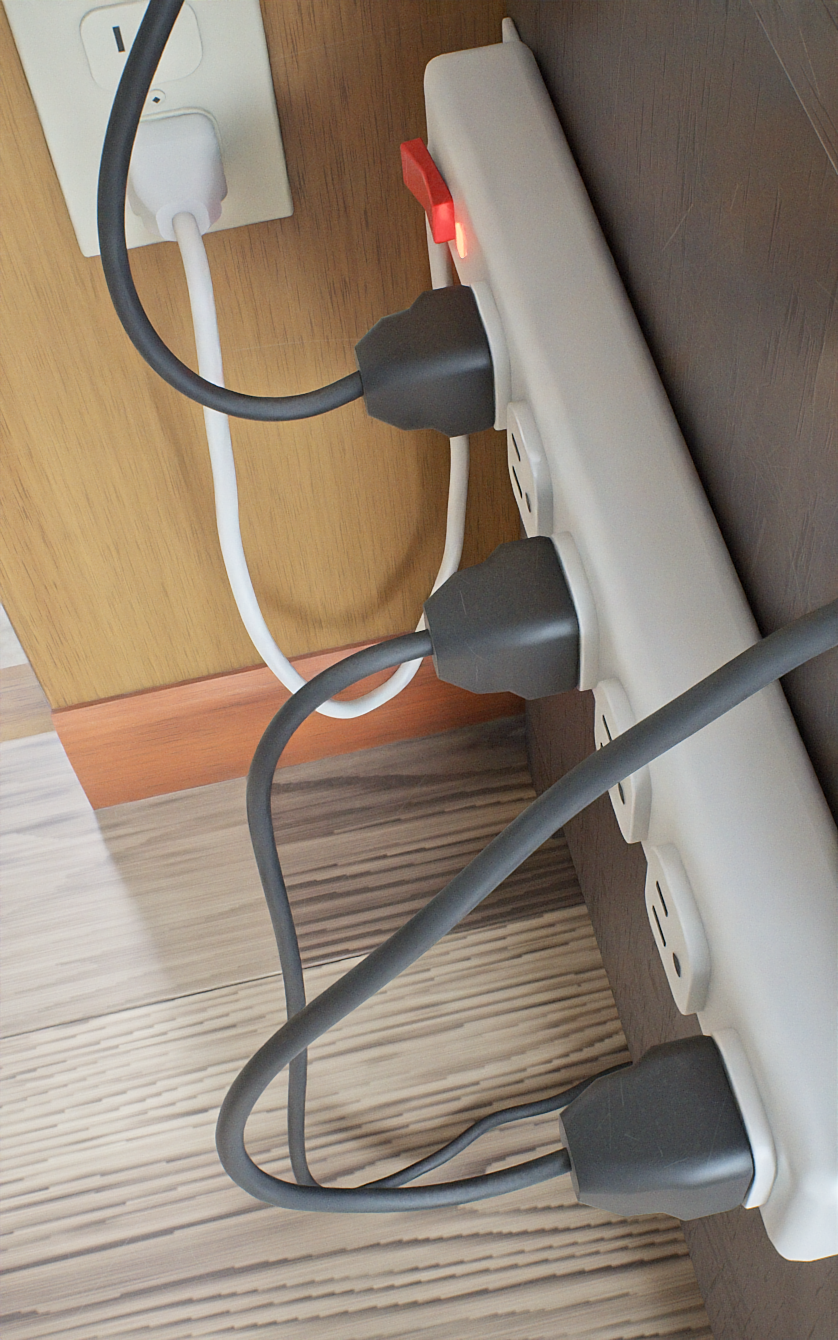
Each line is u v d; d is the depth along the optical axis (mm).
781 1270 482
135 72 339
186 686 779
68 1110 761
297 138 543
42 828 837
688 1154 303
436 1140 745
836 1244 318
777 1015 305
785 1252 323
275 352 619
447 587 375
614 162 391
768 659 181
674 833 333
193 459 658
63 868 825
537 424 388
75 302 579
